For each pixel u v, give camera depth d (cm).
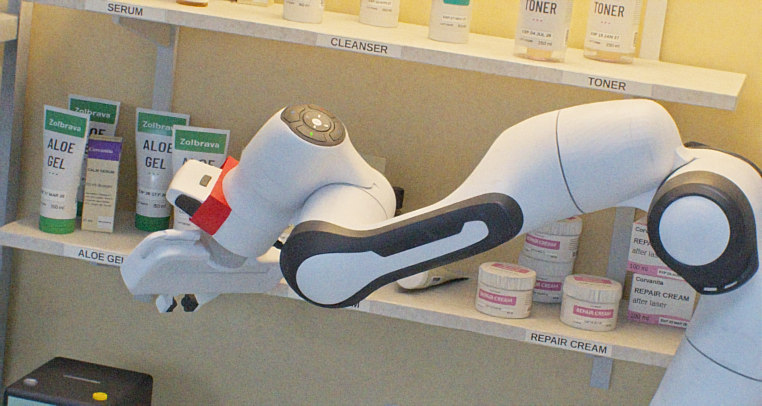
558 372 236.6
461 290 225.6
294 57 237.8
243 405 247.9
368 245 188.4
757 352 183.4
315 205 194.6
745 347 183.3
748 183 182.8
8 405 220.3
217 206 198.7
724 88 207.0
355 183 196.5
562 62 212.0
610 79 205.2
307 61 237.4
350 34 213.3
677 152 185.6
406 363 241.3
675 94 204.0
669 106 227.3
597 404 236.1
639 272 220.7
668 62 226.4
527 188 186.8
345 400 244.3
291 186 195.0
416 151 236.0
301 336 244.2
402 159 236.7
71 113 226.7
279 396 246.4
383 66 235.1
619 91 205.2
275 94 239.2
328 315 242.8
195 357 248.4
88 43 244.2
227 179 199.9
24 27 239.9
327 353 243.7
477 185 187.3
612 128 184.9
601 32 216.4
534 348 236.8
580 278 217.3
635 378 234.3
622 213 229.6
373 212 195.4
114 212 231.8
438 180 236.0
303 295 191.9
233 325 246.2
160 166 234.3
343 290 190.6
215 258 204.7
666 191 179.0
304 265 189.7
